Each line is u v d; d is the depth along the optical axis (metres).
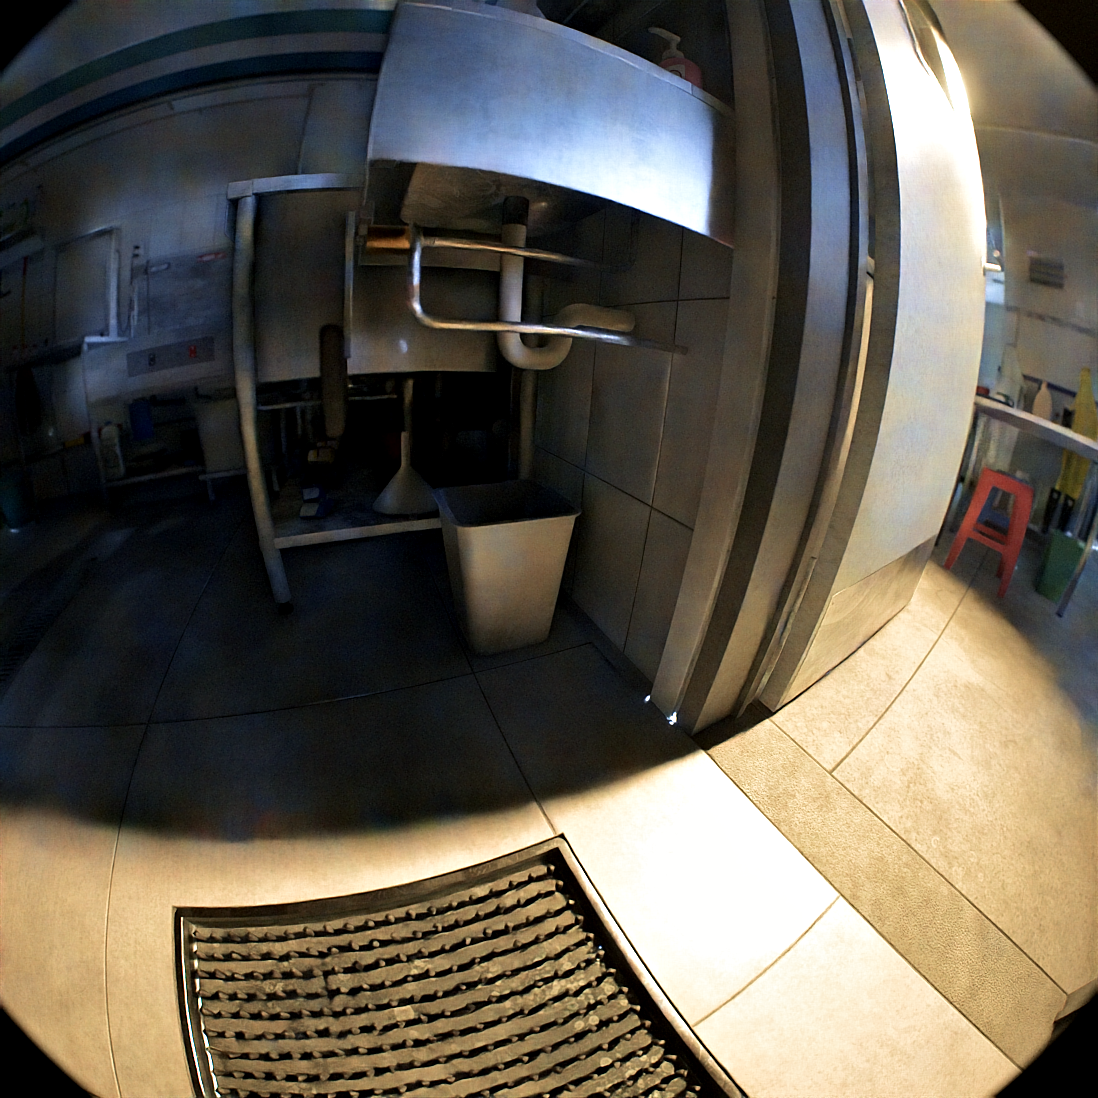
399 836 0.389
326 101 1.143
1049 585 0.908
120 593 0.706
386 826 0.398
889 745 0.490
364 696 0.593
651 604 0.622
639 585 0.646
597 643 0.762
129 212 0.925
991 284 2.475
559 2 0.326
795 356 0.338
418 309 0.327
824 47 0.171
